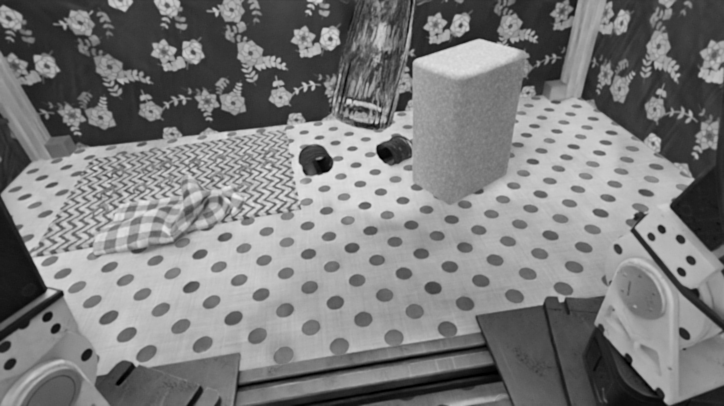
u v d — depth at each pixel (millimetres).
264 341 519
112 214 743
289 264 623
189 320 552
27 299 251
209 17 838
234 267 625
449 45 939
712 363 326
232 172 832
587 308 463
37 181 855
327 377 433
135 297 590
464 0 887
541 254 609
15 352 247
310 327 531
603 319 357
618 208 681
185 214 693
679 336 296
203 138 965
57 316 268
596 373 383
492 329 460
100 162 895
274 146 907
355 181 788
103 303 585
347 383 426
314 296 571
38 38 819
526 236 641
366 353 452
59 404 275
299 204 734
